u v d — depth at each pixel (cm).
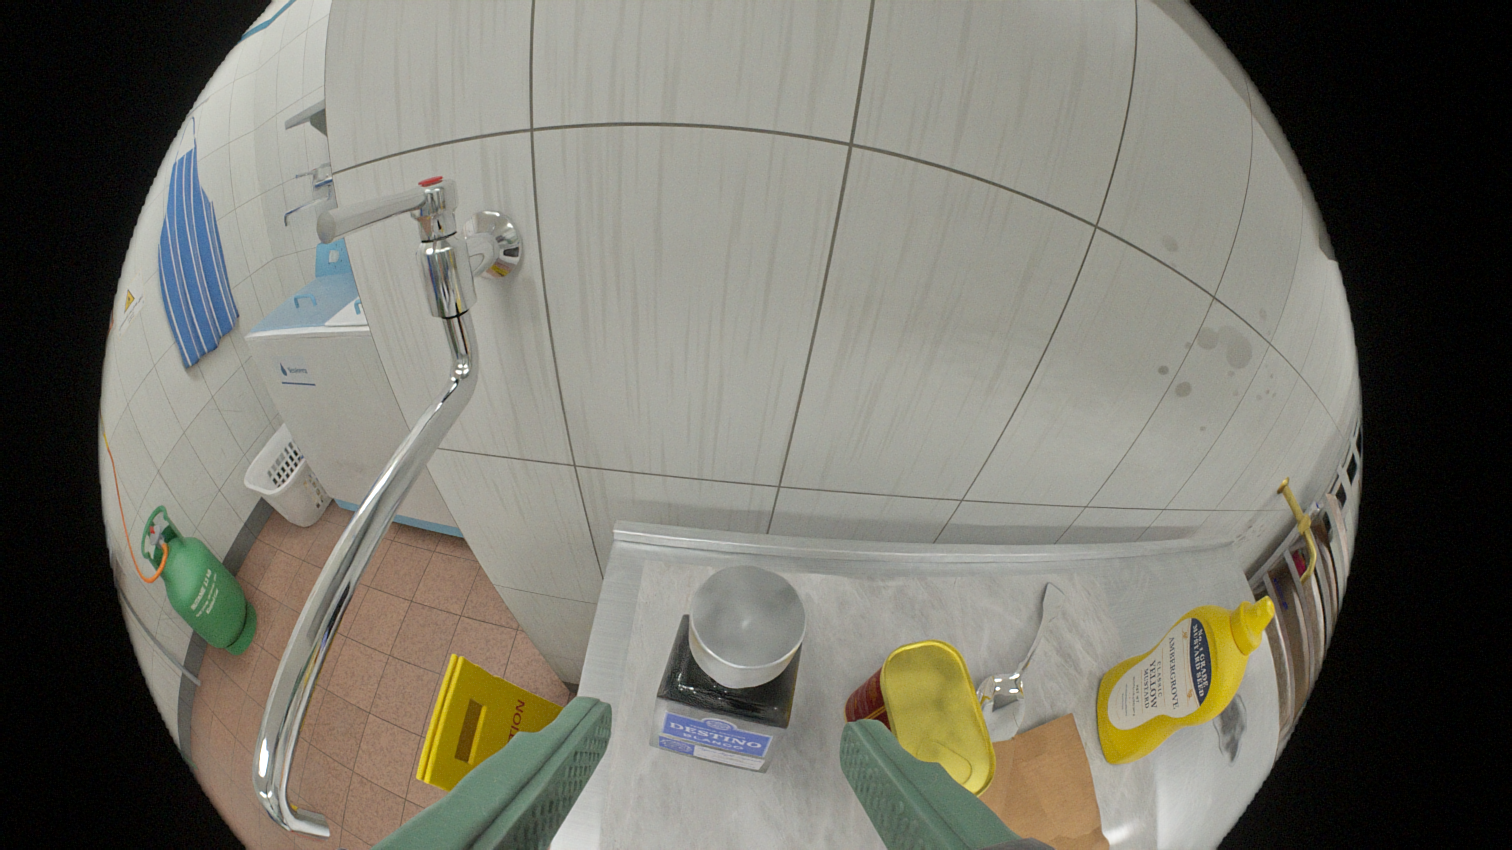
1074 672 28.5
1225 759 15.4
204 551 66.2
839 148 22.6
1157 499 42.4
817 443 38.6
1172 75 12.0
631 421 37.9
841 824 21.1
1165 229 21.1
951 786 6.7
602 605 32.2
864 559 37.2
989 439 37.2
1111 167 19.5
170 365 58.3
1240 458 36.3
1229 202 16.7
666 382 35.0
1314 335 19.0
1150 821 15.1
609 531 49.0
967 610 33.8
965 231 25.2
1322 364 20.6
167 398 58.5
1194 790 15.0
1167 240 21.6
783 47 18.6
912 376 33.3
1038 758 22.2
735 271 28.6
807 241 26.9
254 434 109.6
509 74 19.1
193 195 44.6
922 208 24.5
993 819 5.1
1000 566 37.4
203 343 74.1
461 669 51.5
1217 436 34.2
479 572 124.2
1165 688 18.4
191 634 59.6
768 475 41.5
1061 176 21.1
